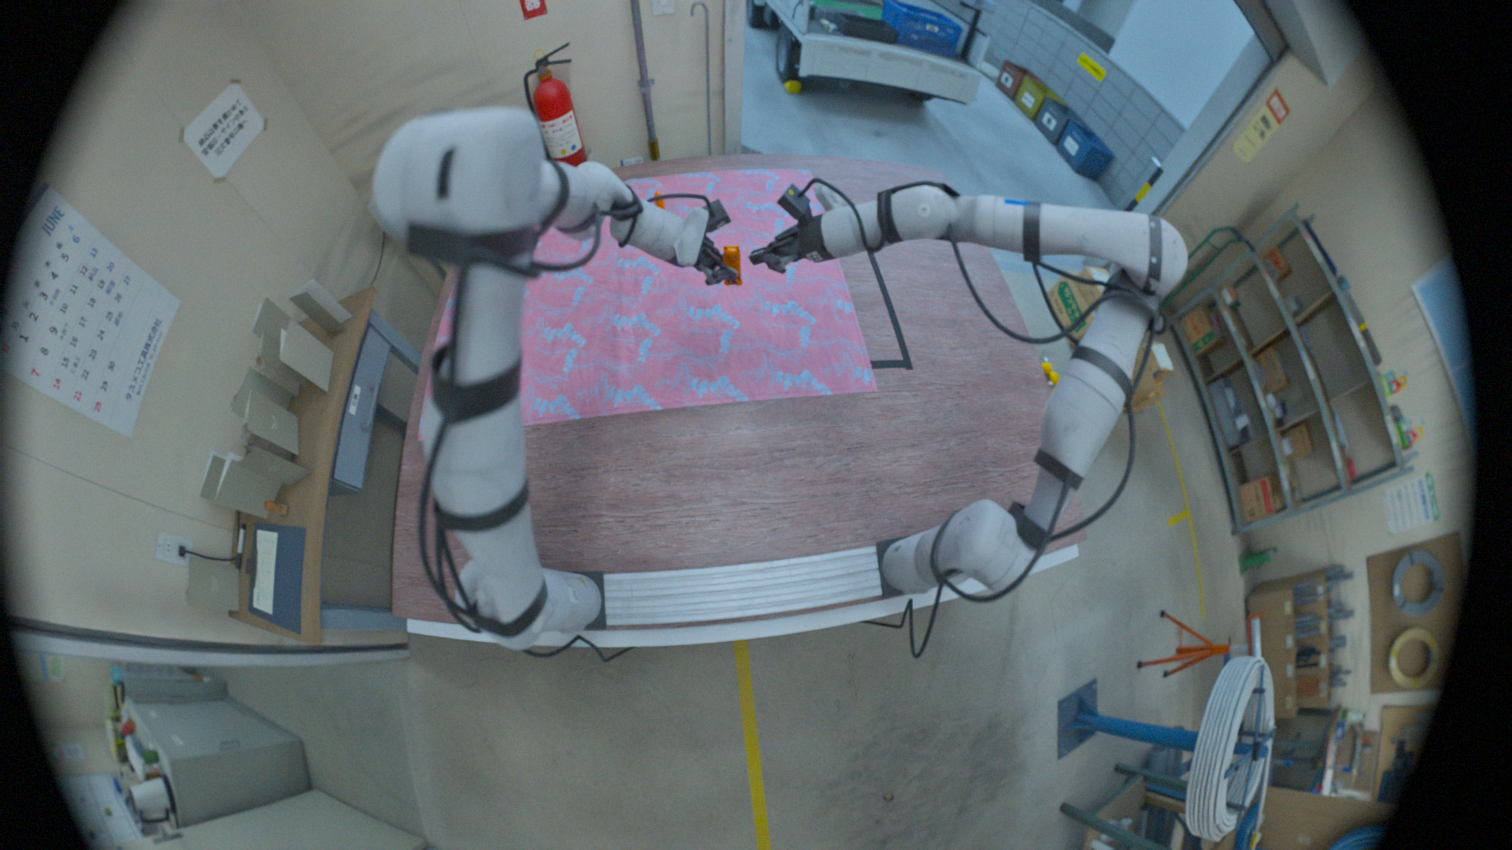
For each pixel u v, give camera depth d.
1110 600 1.341
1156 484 1.529
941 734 1.211
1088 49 1.831
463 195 0.162
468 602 0.345
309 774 0.928
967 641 1.327
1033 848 0.966
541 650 1.307
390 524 1.303
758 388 0.860
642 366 0.873
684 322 0.910
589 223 0.431
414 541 0.737
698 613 0.695
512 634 0.369
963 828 1.056
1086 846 0.777
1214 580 1.310
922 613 1.369
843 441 0.826
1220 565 1.338
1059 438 0.363
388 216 0.161
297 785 0.819
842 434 0.831
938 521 0.775
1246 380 1.381
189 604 0.292
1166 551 1.400
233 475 0.420
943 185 0.415
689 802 1.141
